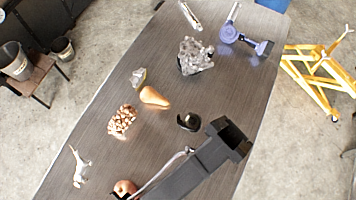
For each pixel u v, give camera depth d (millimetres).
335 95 1818
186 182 360
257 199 1471
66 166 751
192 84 890
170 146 787
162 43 977
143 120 828
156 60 939
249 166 1574
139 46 971
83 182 707
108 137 800
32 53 1623
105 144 788
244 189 1505
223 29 907
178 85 888
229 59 941
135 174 745
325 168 1543
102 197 709
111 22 2168
